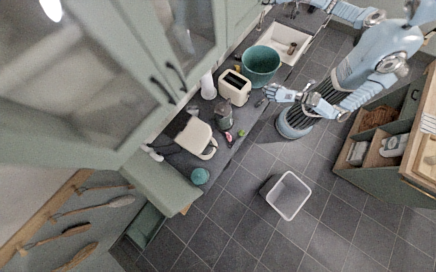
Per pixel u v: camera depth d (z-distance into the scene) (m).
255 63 1.182
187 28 0.654
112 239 1.443
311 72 2.321
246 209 1.681
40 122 0.387
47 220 0.685
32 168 0.530
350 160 1.649
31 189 0.566
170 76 0.428
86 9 0.210
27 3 0.251
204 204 1.720
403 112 1.287
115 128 0.501
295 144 1.923
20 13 0.242
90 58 0.484
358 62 0.842
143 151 0.833
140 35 0.293
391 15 2.121
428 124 1.043
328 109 0.762
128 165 0.510
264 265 1.496
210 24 0.553
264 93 0.841
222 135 1.060
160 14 0.597
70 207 0.777
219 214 1.676
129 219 1.520
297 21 1.447
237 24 0.588
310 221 1.612
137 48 0.302
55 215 0.725
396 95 1.581
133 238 1.508
